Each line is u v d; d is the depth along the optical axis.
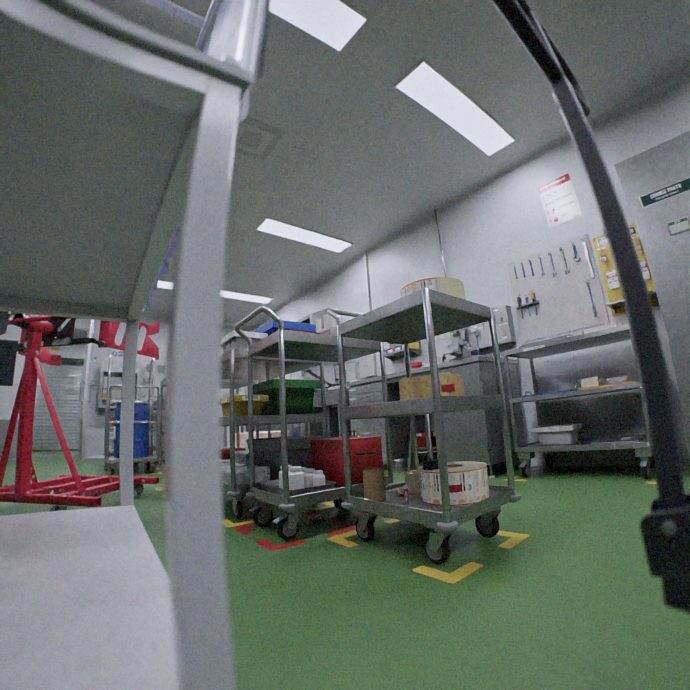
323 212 3.722
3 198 0.507
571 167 2.589
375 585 0.920
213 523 0.277
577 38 1.741
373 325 1.343
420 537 1.306
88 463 4.444
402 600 0.820
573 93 0.467
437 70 2.040
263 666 0.571
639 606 0.617
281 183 3.184
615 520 1.158
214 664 0.246
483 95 2.252
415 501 1.240
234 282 5.381
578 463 2.407
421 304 1.130
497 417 2.500
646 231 1.723
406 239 4.113
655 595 0.643
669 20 1.626
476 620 0.687
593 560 0.877
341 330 1.461
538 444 2.416
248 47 0.400
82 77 0.301
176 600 0.251
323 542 1.323
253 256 4.596
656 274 1.681
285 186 3.234
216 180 0.344
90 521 0.793
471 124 2.530
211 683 0.240
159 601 0.415
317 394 4.190
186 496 0.269
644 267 2.129
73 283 0.888
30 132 0.393
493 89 2.192
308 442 1.979
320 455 1.759
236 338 1.878
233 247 4.308
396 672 0.543
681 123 1.928
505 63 1.968
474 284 3.323
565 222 2.635
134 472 3.583
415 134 2.659
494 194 3.191
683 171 1.556
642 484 1.575
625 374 2.223
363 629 0.697
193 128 0.380
